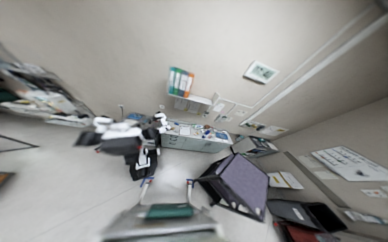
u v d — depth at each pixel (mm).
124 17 649
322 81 1007
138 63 897
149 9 617
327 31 685
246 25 668
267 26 670
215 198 1323
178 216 614
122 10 623
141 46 785
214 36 721
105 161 1434
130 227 500
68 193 1050
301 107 1341
